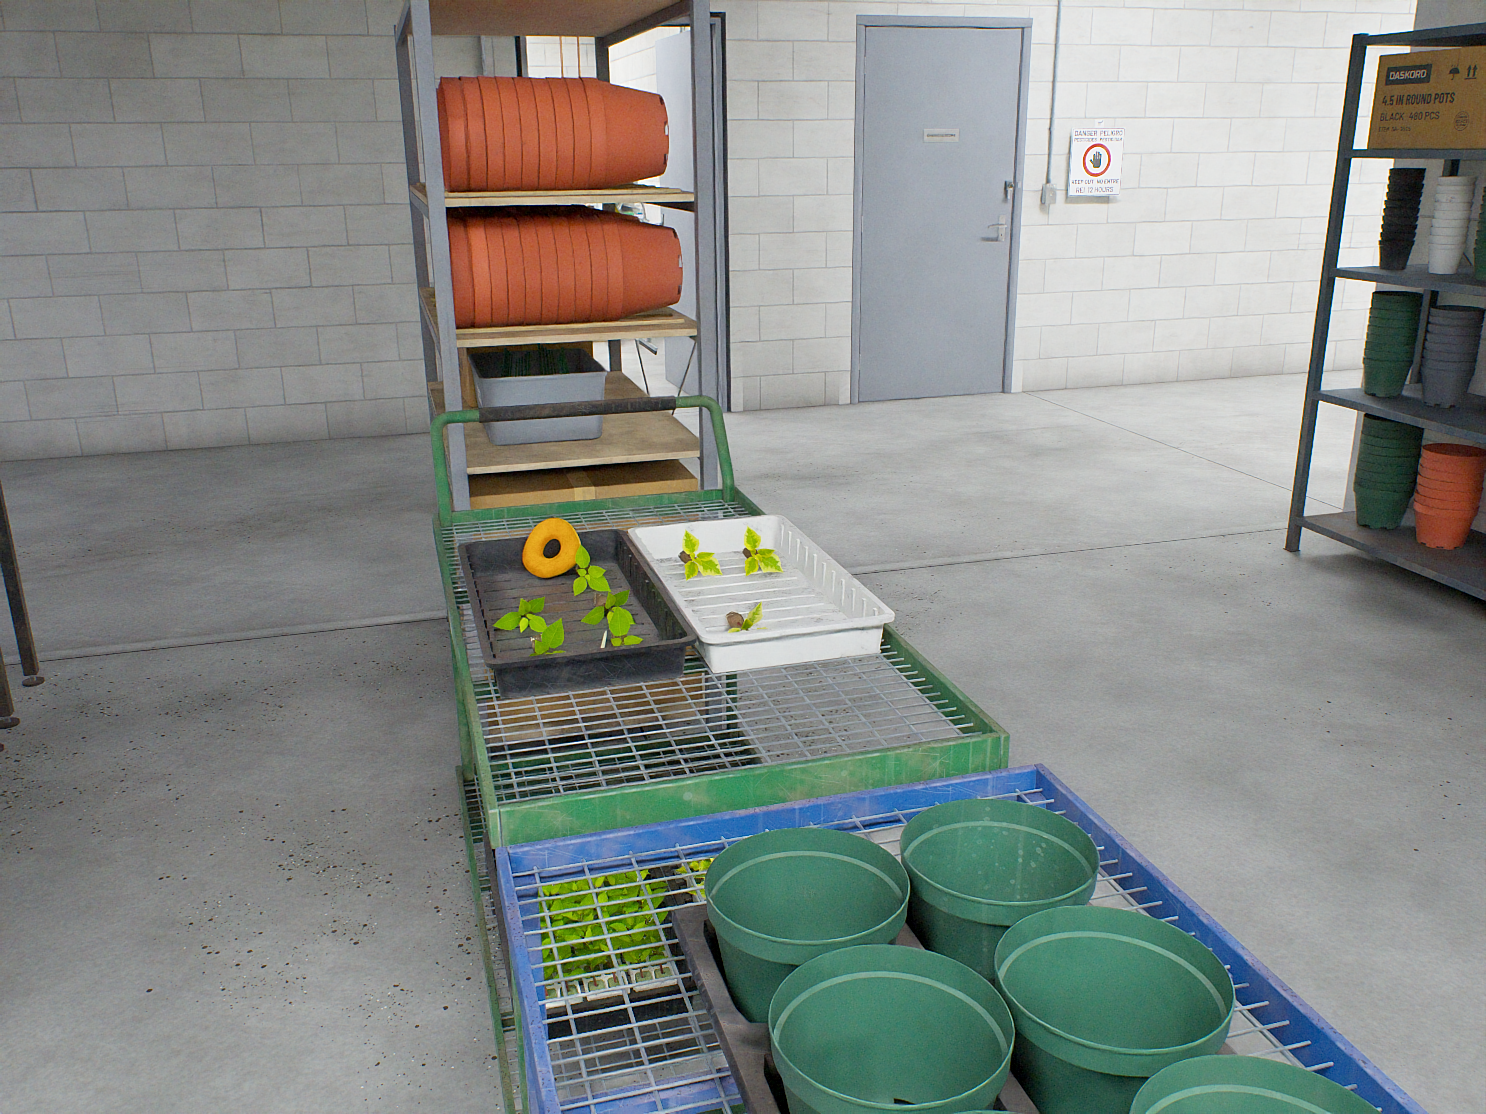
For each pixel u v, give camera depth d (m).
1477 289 3.855
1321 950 2.428
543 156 2.752
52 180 6.058
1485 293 3.828
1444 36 3.881
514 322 2.903
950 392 7.756
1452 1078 2.094
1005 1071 0.810
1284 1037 1.047
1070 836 1.089
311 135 6.315
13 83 5.895
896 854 1.288
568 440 3.107
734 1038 0.929
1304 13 7.646
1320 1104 0.792
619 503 2.535
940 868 1.123
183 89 6.097
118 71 5.999
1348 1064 0.975
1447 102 3.967
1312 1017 1.014
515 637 1.853
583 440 3.112
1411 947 2.435
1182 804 2.968
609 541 2.175
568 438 3.101
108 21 5.927
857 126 7.078
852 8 6.878
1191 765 3.152
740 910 1.065
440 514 2.418
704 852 1.332
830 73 6.950
